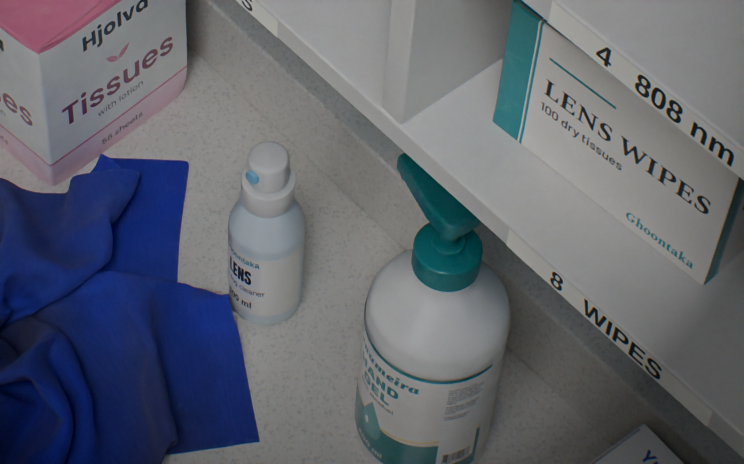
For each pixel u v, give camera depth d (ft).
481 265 3.037
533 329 3.330
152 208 3.627
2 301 3.394
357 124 3.542
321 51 2.475
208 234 3.600
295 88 3.625
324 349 3.431
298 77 3.619
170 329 3.429
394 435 3.126
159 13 3.598
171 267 3.540
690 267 2.232
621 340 2.205
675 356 2.167
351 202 3.661
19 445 3.269
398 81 2.342
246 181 3.234
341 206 3.654
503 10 2.391
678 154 2.138
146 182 3.677
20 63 3.442
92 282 3.451
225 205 3.649
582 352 3.232
